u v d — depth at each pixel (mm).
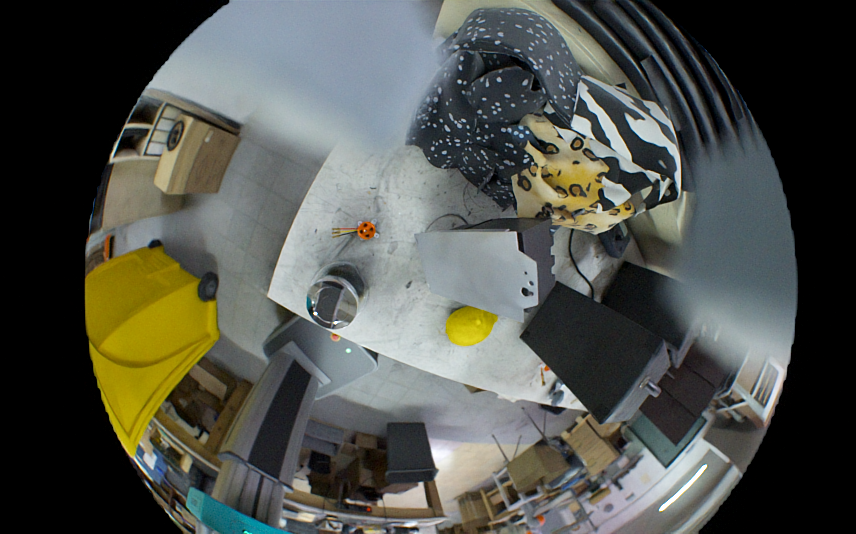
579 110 132
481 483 2691
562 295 398
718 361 344
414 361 437
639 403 257
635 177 166
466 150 265
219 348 1043
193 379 852
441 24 189
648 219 365
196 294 718
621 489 2209
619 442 3128
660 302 331
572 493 1896
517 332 470
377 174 304
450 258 270
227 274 923
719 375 312
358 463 1623
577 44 124
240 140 682
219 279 913
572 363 310
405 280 374
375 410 1506
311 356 945
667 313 305
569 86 131
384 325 395
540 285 234
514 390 548
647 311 356
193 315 708
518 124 207
